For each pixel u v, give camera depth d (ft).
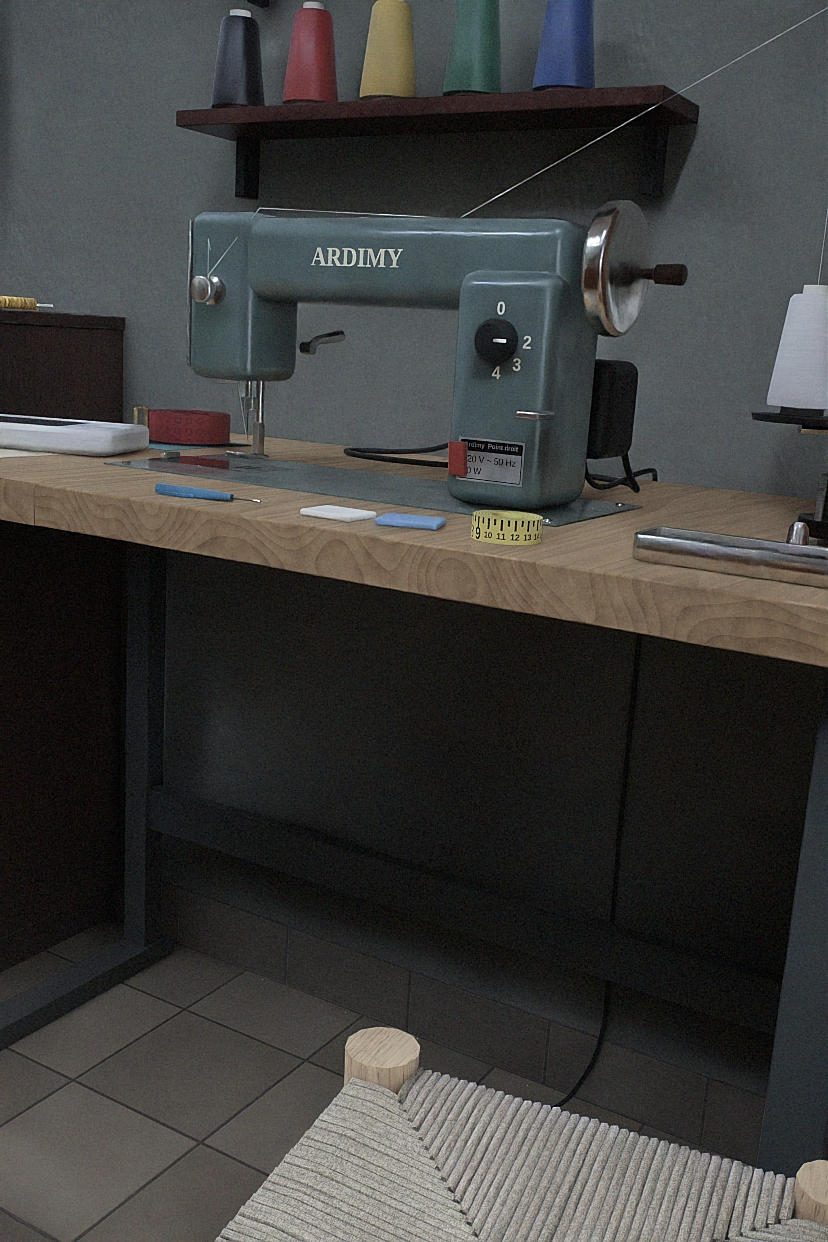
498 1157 2.382
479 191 4.530
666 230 4.196
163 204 5.304
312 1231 2.142
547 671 4.703
